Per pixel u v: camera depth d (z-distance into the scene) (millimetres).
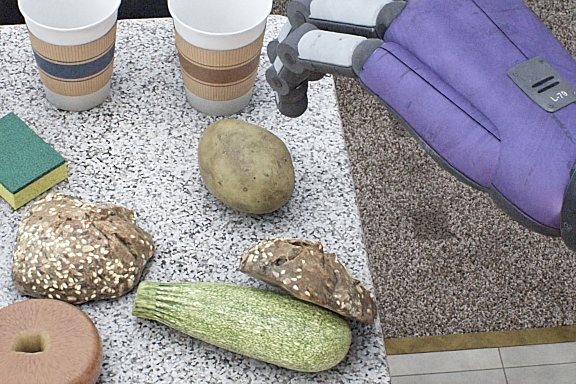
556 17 2762
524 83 807
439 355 2171
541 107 797
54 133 1204
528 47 830
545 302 2255
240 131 1116
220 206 1154
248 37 1154
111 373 1033
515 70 812
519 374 2151
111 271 1066
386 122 2532
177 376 1034
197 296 1031
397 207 2387
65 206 1103
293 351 1007
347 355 1055
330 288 995
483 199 2413
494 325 2218
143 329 1063
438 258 2310
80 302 1071
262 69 1273
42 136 1201
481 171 789
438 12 830
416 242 2339
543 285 2288
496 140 787
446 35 818
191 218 1144
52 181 1156
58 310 1024
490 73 807
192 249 1121
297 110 919
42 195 1154
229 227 1139
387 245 2327
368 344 1063
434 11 829
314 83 1263
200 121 1222
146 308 1044
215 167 1115
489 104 798
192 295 1032
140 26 1307
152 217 1142
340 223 1147
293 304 1019
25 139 1165
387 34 833
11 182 1131
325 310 1021
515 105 796
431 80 804
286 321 1009
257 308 1017
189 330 1035
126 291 1079
